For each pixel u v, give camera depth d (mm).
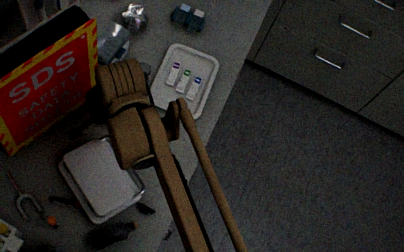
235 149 2119
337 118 2270
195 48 1219
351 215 2099
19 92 849
